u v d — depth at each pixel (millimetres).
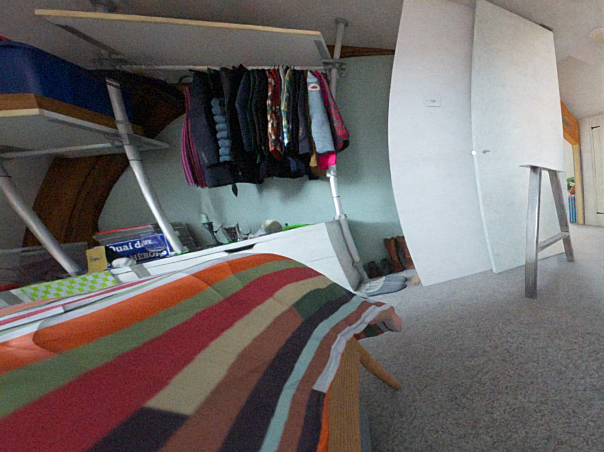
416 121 755
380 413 263
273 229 539
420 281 1113
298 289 157
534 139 1130
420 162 855
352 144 962
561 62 1484
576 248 1690
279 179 681
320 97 466
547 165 1258
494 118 912
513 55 793
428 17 440
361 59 653
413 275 1212
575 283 1039
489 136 934
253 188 563
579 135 2392
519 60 835
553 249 1489
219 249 322
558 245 1515
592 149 2345
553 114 1163
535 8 585
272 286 118
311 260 692
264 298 100
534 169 835
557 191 1064
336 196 843
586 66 1437
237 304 69
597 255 1478
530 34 772
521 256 1302
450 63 687
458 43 634
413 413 290
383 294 924
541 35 823
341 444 82
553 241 1032
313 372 105
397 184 820
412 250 958
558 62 1495
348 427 111
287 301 129
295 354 100
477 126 869
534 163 1185
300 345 113
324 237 726
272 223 531
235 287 76
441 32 539
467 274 1201
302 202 849
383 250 1360
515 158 1085
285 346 94
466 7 496
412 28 442
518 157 1096
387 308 364
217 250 315
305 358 108
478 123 866
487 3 483
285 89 324
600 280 1057
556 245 1500
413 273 1250
